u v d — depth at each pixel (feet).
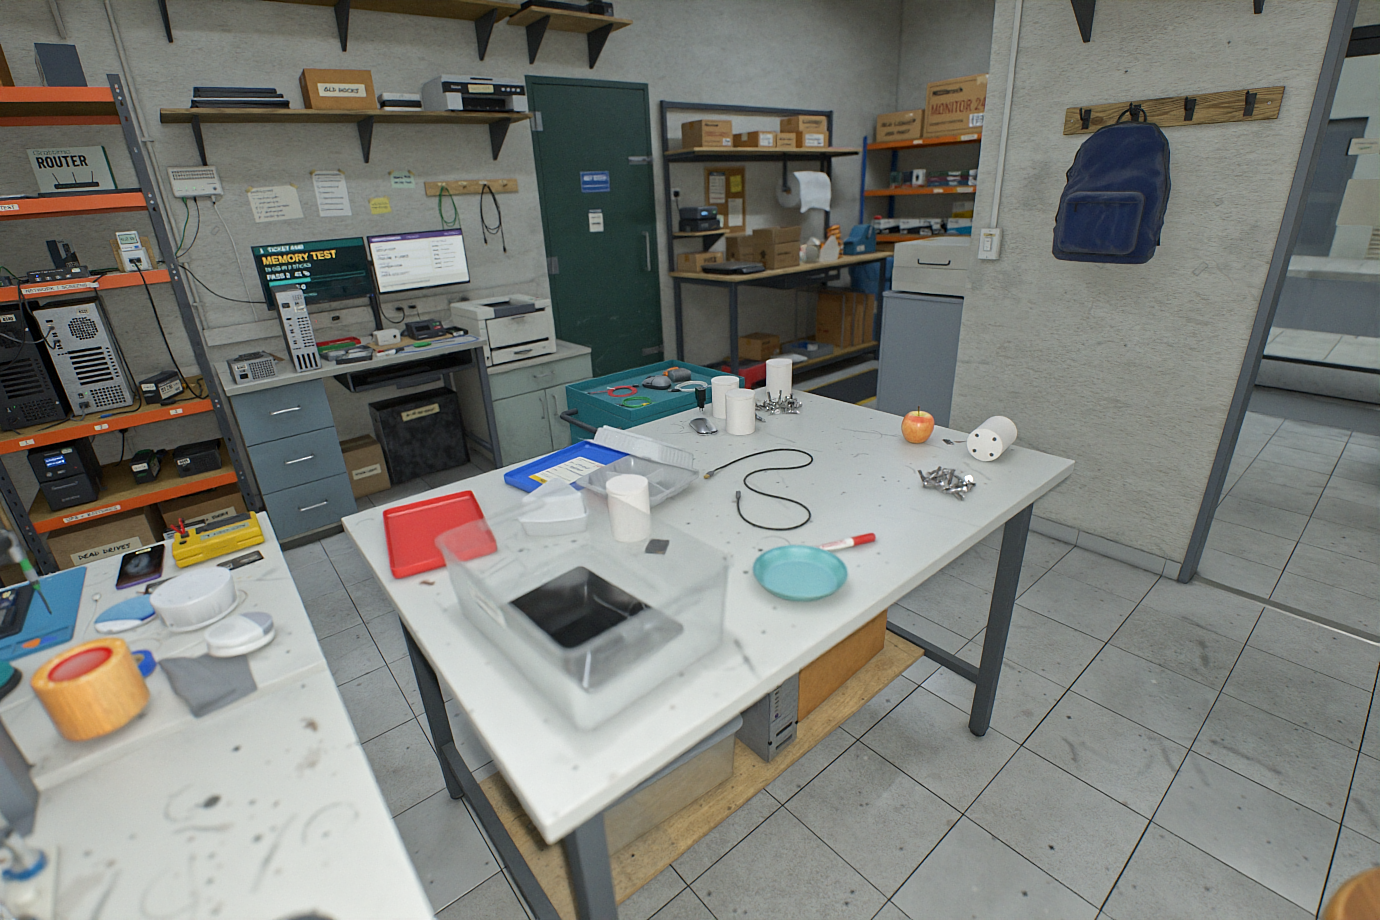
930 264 9.100
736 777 4.482
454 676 2.707
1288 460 10.097
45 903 1.865
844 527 3.724
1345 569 7.247
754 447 4.969
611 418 6.175
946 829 4.628
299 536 9.150
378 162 10.328
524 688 2.619
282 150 9.458
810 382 15.700
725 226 15.346
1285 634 6.299
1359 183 11.483
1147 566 7.499
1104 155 6.376
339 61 9.594
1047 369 7.834
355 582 8.248
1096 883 4.173
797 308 17.853
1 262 7.853
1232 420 6.449
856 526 3.727
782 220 16.545
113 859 2.024
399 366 10.253
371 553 3.733
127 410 7.795
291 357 8.863
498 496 4.382
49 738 2.537
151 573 3.711
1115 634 6.493
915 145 17.987
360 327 10.854
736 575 3.318
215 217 9.166
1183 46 5.938
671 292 14.897
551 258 12.716
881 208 19.037
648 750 2.289
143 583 3.659
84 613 3.391
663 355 15.254
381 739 5.734
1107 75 6.490
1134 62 6.278
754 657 2.722
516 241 12.193
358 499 10.674
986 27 15.726
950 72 16.738
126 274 7.205
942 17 16.481
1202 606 6.814
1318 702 5.449
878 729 5.548
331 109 8.911
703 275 13.704
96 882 1.949
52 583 3.685
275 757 2.412
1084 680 5.924
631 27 12.450
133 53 8.103
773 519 3.863
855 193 18.094
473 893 4.374
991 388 8.477
